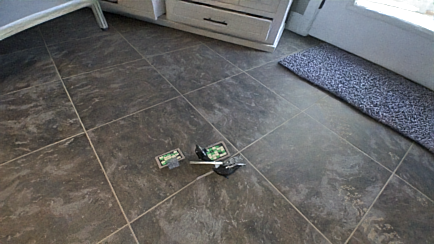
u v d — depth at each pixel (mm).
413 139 795
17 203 503
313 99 936
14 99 757
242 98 892
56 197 525
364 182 646
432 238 534
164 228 499
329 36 1346
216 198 563
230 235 502
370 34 1162
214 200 559
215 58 1123
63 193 534
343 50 1339
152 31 1291
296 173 645
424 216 580
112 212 513
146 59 1046
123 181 573
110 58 1020
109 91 841
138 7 1218
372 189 631
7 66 898
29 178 552
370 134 806
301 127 797
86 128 693
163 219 513
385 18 1062
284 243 501
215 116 795
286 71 1094
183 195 561
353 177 656
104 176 578
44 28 1188
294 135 762
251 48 1254
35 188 535
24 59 947
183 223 511
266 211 552
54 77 872
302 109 877
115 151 640
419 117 890
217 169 591
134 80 910
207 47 1208
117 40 1161
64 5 941
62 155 612
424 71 1051
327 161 691
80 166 593
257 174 629
